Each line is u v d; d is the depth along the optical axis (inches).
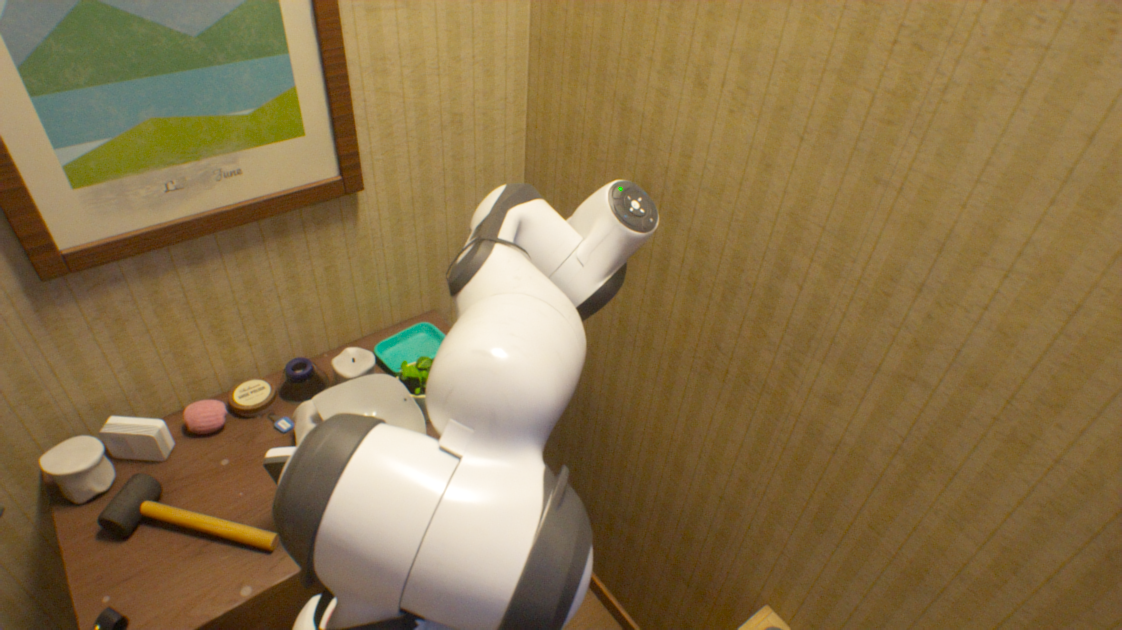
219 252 40.96
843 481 37.51
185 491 40.60
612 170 43.87
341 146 41.01
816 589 42.63
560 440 64.73
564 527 16.93
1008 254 26.33
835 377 35.33
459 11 41.73
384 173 44.94
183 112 34.96
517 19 44.56
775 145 33.13
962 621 34.44
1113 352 24.66
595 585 69.17
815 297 34.50
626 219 29.38
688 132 37.39
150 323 40.80
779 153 33.11
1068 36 22.38
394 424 44.07
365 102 41.30
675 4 34.92
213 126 36.25
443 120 45.44
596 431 58.32
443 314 55.96
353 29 38.38
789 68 31.01
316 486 16.42
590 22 40.51
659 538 56.25
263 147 38.53
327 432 17.26
